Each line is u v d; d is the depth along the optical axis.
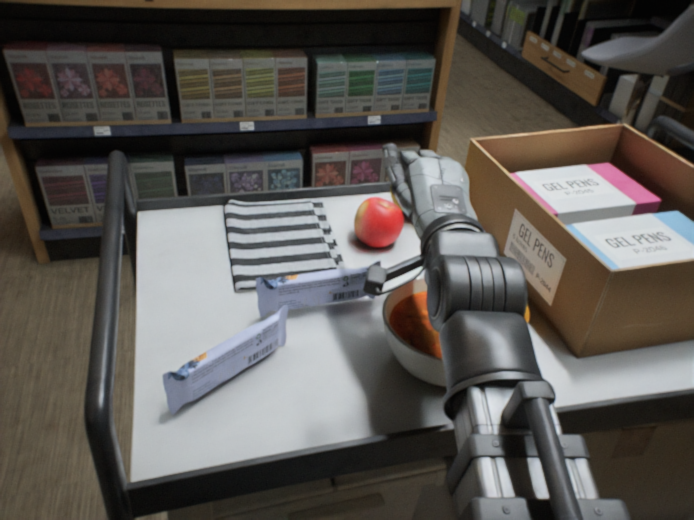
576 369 0.733
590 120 3.519
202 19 2.039
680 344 0.780
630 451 0.868
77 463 1.647
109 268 0.660
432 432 0.624
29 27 1.945
